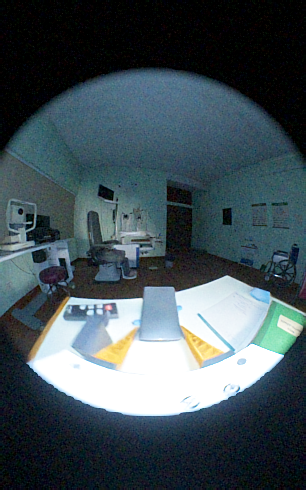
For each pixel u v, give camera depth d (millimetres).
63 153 900
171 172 2670
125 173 2350
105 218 2420
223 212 2467
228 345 71
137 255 2215
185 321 168
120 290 1323
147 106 468
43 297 582
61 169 1079
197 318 171
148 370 58
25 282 479
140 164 2271
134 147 1532
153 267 2254
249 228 1676
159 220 2809
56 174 994
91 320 90
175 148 1525
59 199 1383
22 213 335
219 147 1111
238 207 1943
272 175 655
